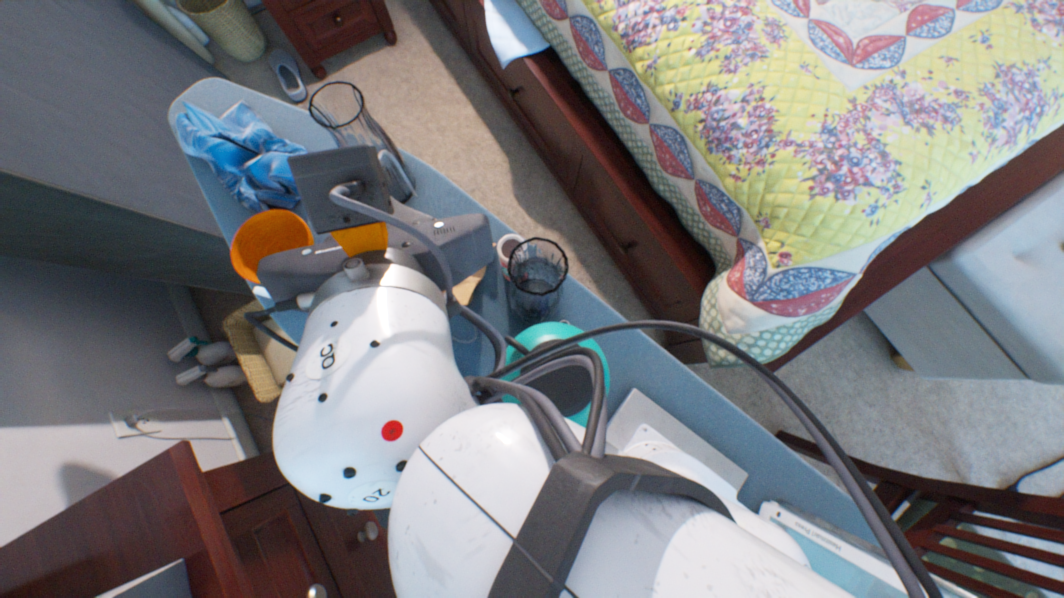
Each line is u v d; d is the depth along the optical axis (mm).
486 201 1492
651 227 996
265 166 602
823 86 664
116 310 1100
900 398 1317
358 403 144
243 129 681
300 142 681
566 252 1443
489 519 94
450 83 1618
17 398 779
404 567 99
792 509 487
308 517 654
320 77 1600
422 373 159
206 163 672
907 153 637
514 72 1242
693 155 798
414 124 1572
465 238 260
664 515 94
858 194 634
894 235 675
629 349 595
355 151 200
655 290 1205
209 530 444
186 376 1101
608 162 1040
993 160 689
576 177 1252
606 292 1406
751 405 1313
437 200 654
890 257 875
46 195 644
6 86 678
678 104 769
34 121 687
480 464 104
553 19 978
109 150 799
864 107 654
